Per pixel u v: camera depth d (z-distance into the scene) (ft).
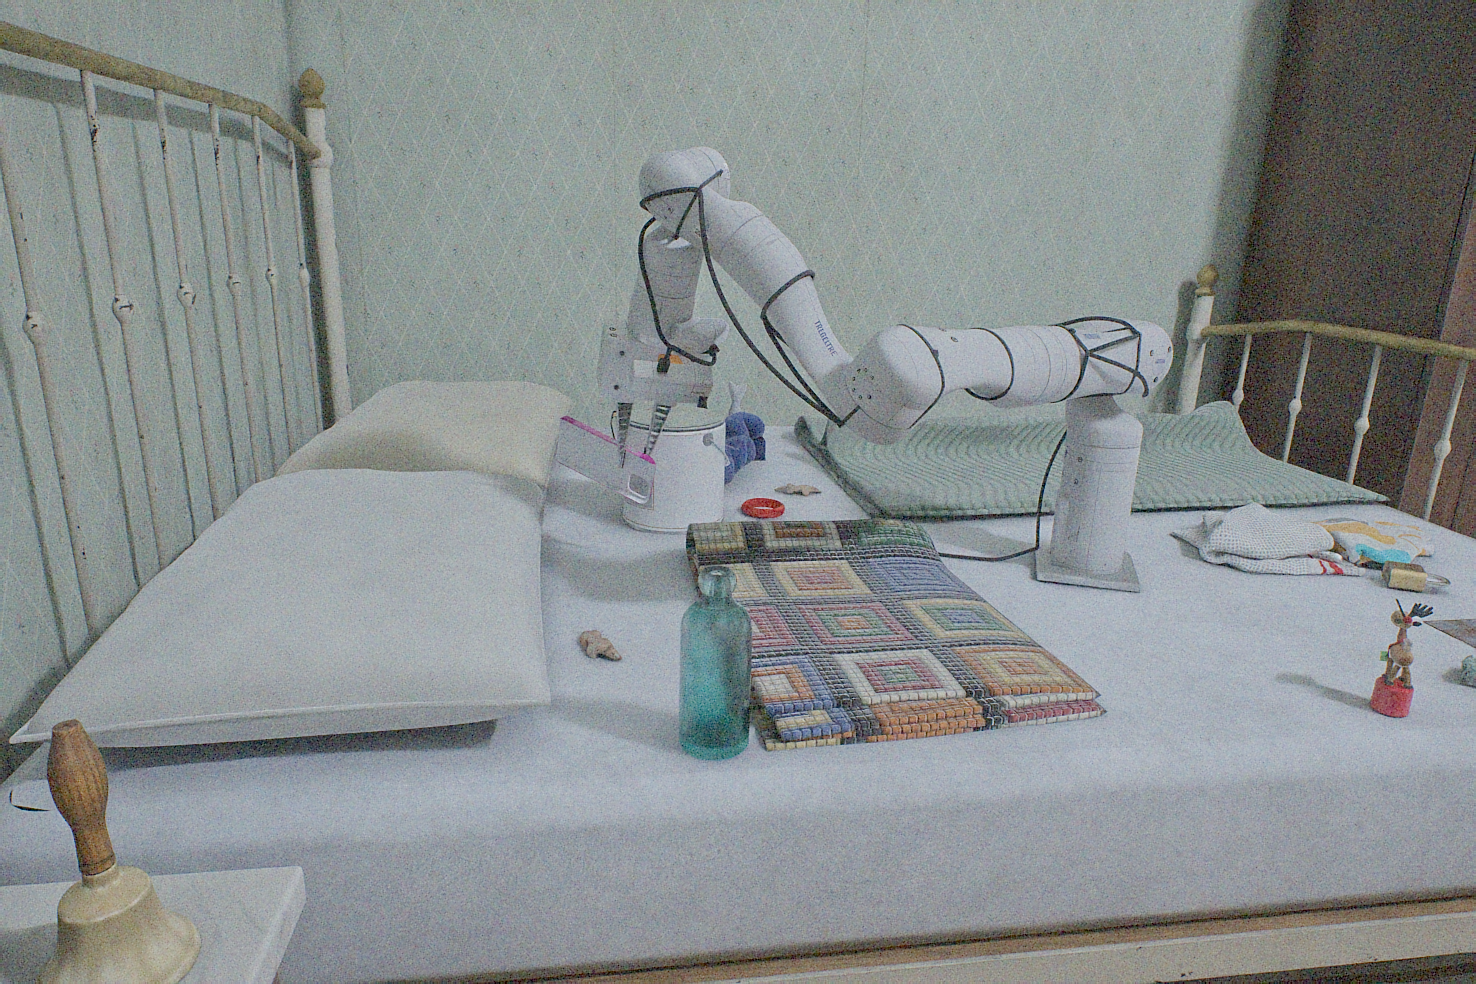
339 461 4.507
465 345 6.663
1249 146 7.052
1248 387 7.215
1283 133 6.808
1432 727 2.947
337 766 2.594
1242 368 6.734
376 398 5.502
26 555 3.145
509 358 6.732
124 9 3.864
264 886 1.983
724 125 6.482
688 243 3.375
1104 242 7.109
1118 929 2.917
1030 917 2.800
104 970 1.665
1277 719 2.971
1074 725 2.903
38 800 2.410
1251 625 3.663
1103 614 3.732
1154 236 7.151
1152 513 5.041
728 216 3.136
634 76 6.311
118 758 2.599
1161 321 7.360
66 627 3.374
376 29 6.015
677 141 6.469
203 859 2.362
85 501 3.512
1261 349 7.068
